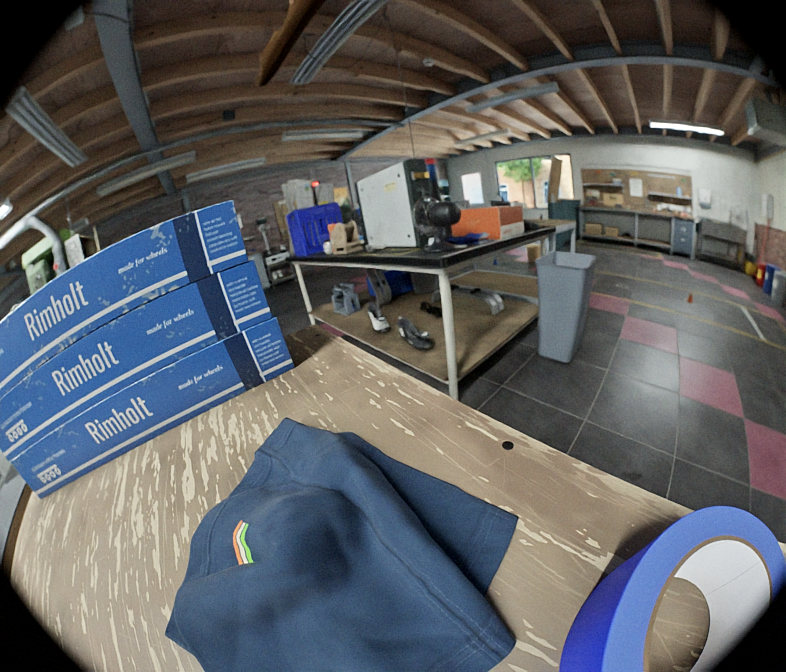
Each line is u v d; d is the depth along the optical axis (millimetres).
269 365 313
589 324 1801
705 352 1083
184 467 186
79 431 151
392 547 107
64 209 1518
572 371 1365
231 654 50
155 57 669
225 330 268
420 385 262
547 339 1482
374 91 2645
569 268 1186
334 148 4757
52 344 122
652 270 2785
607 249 4253
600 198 4774
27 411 91
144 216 3375
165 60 774
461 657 57
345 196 6121
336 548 106
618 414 987
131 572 77
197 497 156
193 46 811
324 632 70
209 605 65
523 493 138
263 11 776
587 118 3461
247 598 72
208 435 229
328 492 134
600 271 2988
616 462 779
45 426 112
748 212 1739
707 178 2346
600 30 860
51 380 123
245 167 3910
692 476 537
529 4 796
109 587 54
